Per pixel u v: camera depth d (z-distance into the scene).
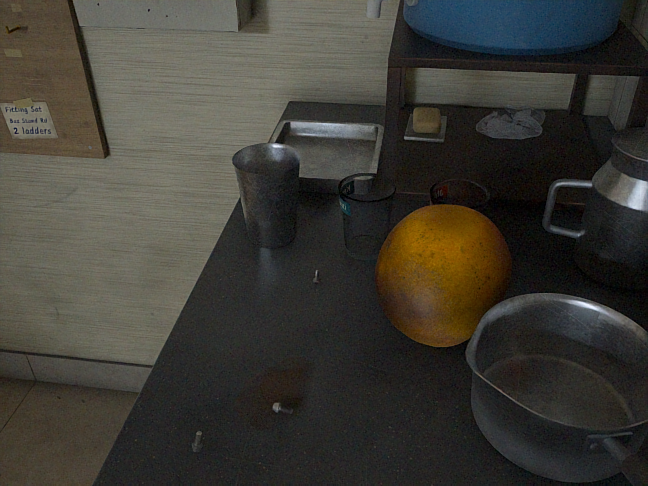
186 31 1.080
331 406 0.538
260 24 1.054
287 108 1.079
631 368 0.520
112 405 1.614
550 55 0.715
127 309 1.491
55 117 1.196
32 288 1.500
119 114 1.193
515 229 0.761
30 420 1.577
